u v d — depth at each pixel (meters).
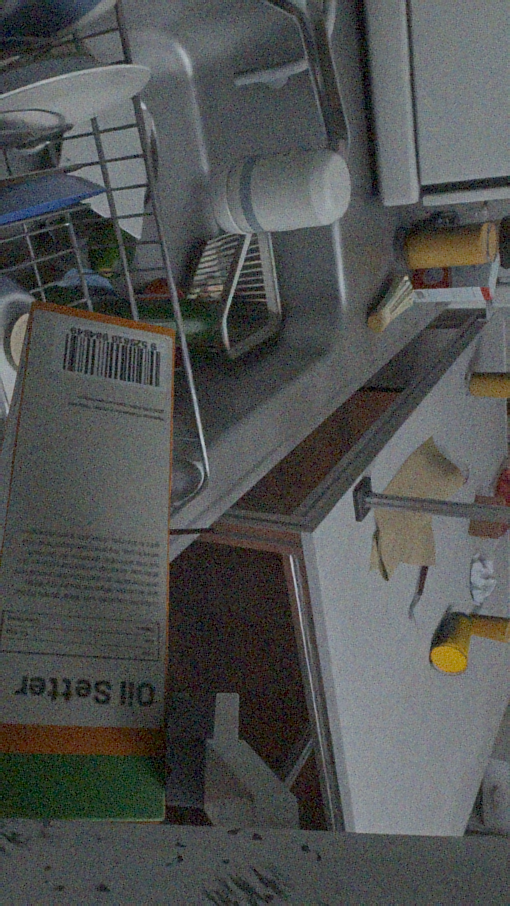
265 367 0.999
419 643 1.709
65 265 0.816
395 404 1.626
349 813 1.434
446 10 0.945
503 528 2.295
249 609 2.632
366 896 0.107
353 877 0.110
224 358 1.048
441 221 1.230
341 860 0.113
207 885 0.108
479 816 3.257
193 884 0.108
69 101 0.535
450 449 1.805
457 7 0.938
